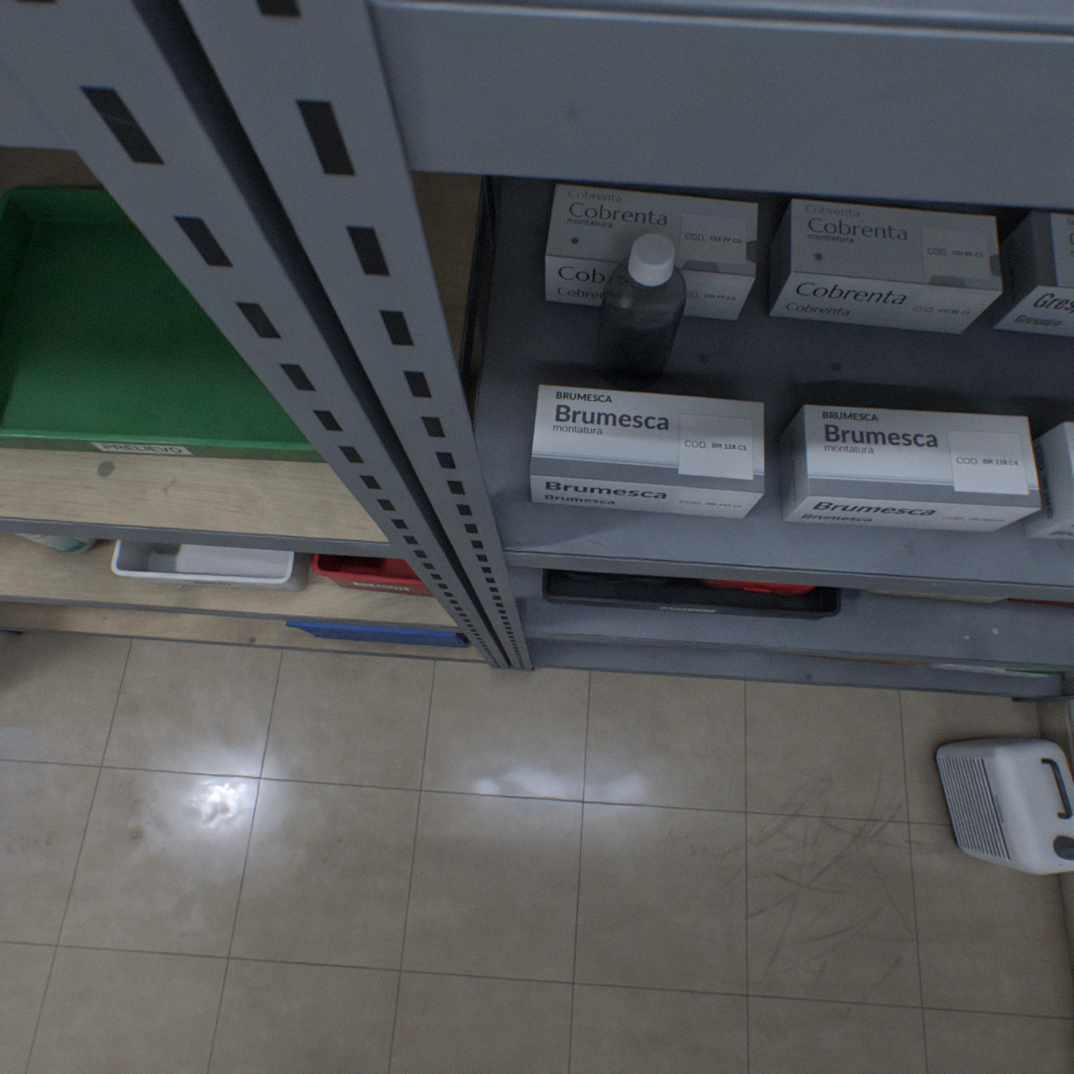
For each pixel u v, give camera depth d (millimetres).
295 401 288
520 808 1302
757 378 555
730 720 1351
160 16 139
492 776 1319
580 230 528
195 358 554
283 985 1214
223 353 555
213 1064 1179
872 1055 1189
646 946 1236
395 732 1341
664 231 528
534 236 594
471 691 1365
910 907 1256
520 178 612
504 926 1244
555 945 1235
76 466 530
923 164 156
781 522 520
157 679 1367
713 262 521
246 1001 1206
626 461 473
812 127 149
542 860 1276
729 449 476
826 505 481
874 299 538
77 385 546
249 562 918
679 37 132
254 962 1224
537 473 470
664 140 154
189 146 162
